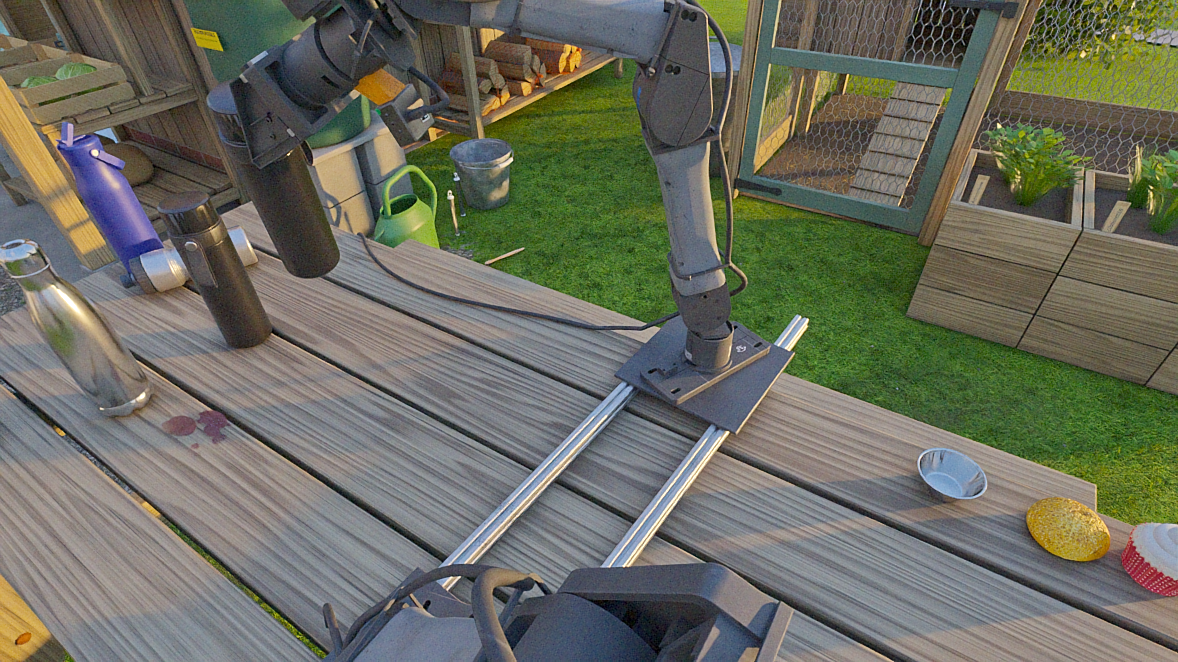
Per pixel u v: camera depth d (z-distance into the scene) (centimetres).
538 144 345.1
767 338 208.2
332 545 68.0
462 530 69.0
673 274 74.6
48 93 218.4
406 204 246.5
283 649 59.4
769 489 72.0
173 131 300.5
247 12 204.3
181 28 245.4
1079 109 337.0
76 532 70.3
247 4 202.8
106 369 79.2
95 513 72.3
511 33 52.7
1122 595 60.9
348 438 80.2
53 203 219.0
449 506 71.5
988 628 58.9
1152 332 176.0
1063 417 176.8
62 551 68.5
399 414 83.3
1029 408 179.9
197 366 92.3
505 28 52.6
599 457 76.5
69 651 59.9
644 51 54.8
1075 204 182.9
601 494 72.2
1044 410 179.1
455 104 341.3
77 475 76.8
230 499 73.3
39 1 464.3
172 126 298.1
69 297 74.0
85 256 232.7
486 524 67.0
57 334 74.2
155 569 66.4
